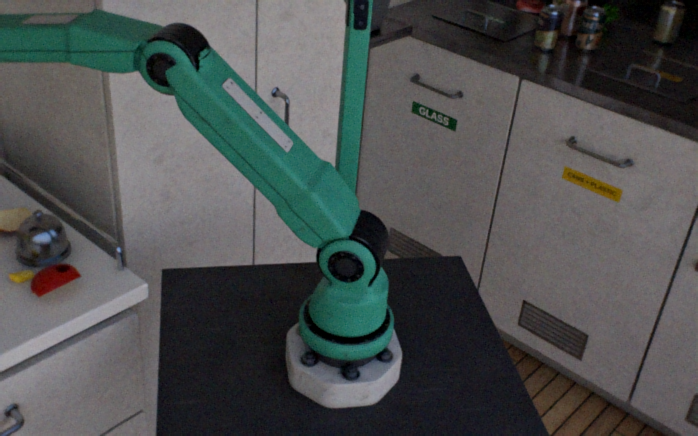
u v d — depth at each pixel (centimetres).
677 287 211.5
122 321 132.5
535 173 228.2
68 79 144.0
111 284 130.7
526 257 241.1
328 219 103.9
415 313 134.8
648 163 204.5
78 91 143.2
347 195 109.7
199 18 144.4
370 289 109.7
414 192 262.6
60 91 147.6
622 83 212.5
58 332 121.6
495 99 228.4
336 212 105.2
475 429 114.3
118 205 149.4
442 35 233.0
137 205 151.6
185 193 159.7
